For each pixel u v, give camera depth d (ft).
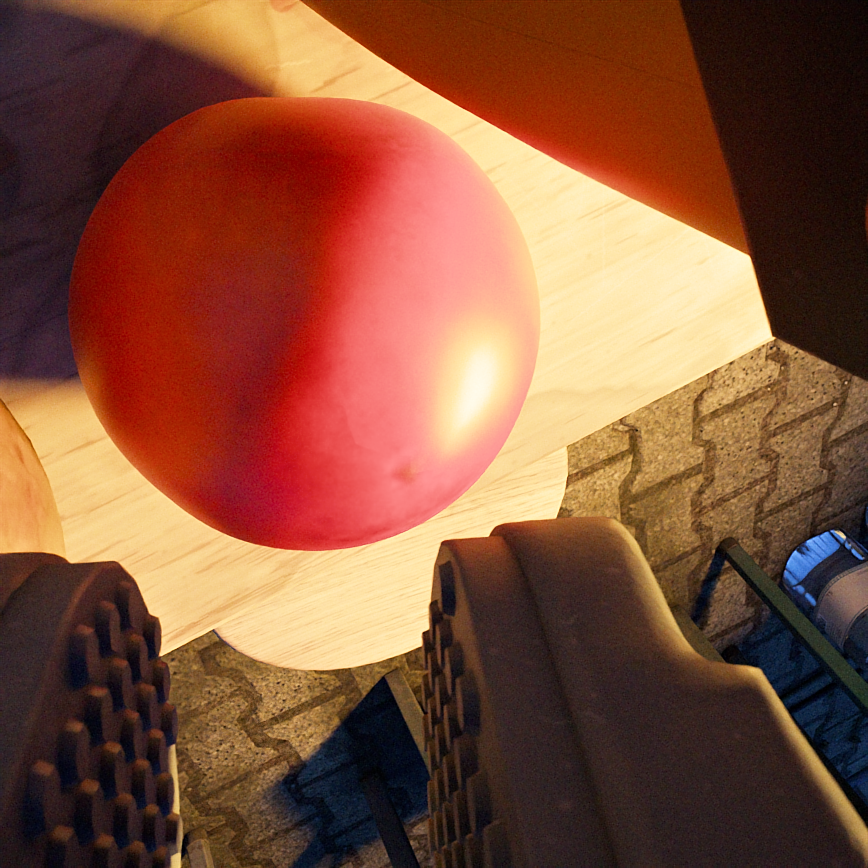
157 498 0.510
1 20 0.346
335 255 0.303
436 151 0.340
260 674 4.722
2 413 0.305
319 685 4.980
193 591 0.564
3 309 0.412
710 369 0.641
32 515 0.299
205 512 0.348
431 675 0.197
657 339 0.599
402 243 0.312
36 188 0.387
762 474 5.522
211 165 0.315
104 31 0.362
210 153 0.318
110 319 0.323
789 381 5.072
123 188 0.333
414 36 0.235
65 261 0.410
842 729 8.746
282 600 2.213
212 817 5.320
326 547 0.363
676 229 0.548
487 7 0.190
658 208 0.204
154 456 0.333
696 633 5.861
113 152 0.391
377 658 2.498
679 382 0.634
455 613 0.168
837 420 5.513
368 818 6.075
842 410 5.471
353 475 0.324
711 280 0.586
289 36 0.392
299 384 0.306
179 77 0.383
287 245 0.301
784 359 4.961
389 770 5.806
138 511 0.510
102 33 0.362
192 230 0.307
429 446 0.329
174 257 0.308
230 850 5.600
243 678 4.695
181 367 0.310
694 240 0.559
